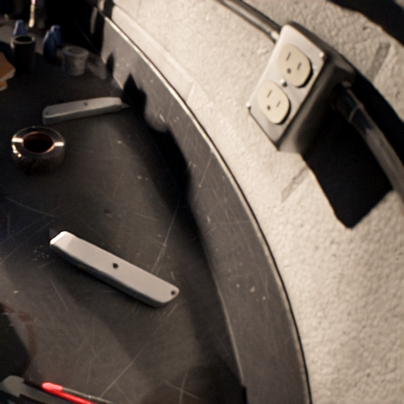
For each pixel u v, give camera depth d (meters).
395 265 0.083
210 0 0.218
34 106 0.475
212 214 0.318
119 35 0.464
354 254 0.127
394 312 0.080
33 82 0.515
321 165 0.154
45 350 0.289
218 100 0.273
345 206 0.133
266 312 0.231
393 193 0.081
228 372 0.268
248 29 0.185
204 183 0.325
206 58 0.269
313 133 0.145
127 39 0.439
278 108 0.152
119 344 0.291
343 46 0.086
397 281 0.080
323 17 0.090
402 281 0.075
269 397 0.210
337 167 0.136
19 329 0.300
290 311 0.200
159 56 0.371
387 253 0.091
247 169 0.253
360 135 0.103
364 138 0.092
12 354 0.287
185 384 0.266
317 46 0.093
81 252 0.323
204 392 0.260
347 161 0.123
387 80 0.057
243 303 0.269
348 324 0.130
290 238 0.204
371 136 0.084
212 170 0.305
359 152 0.108
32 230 0.356
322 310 0.163
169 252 0.342
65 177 0.396
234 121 0.256
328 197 0.151
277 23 0.145
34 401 0.254
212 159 0.301
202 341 0.288
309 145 0.158
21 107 0.474
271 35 0.145
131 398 0.263
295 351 0.185
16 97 0.489
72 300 0.315
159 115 0.403
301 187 0.183
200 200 0.340
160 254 0.341
